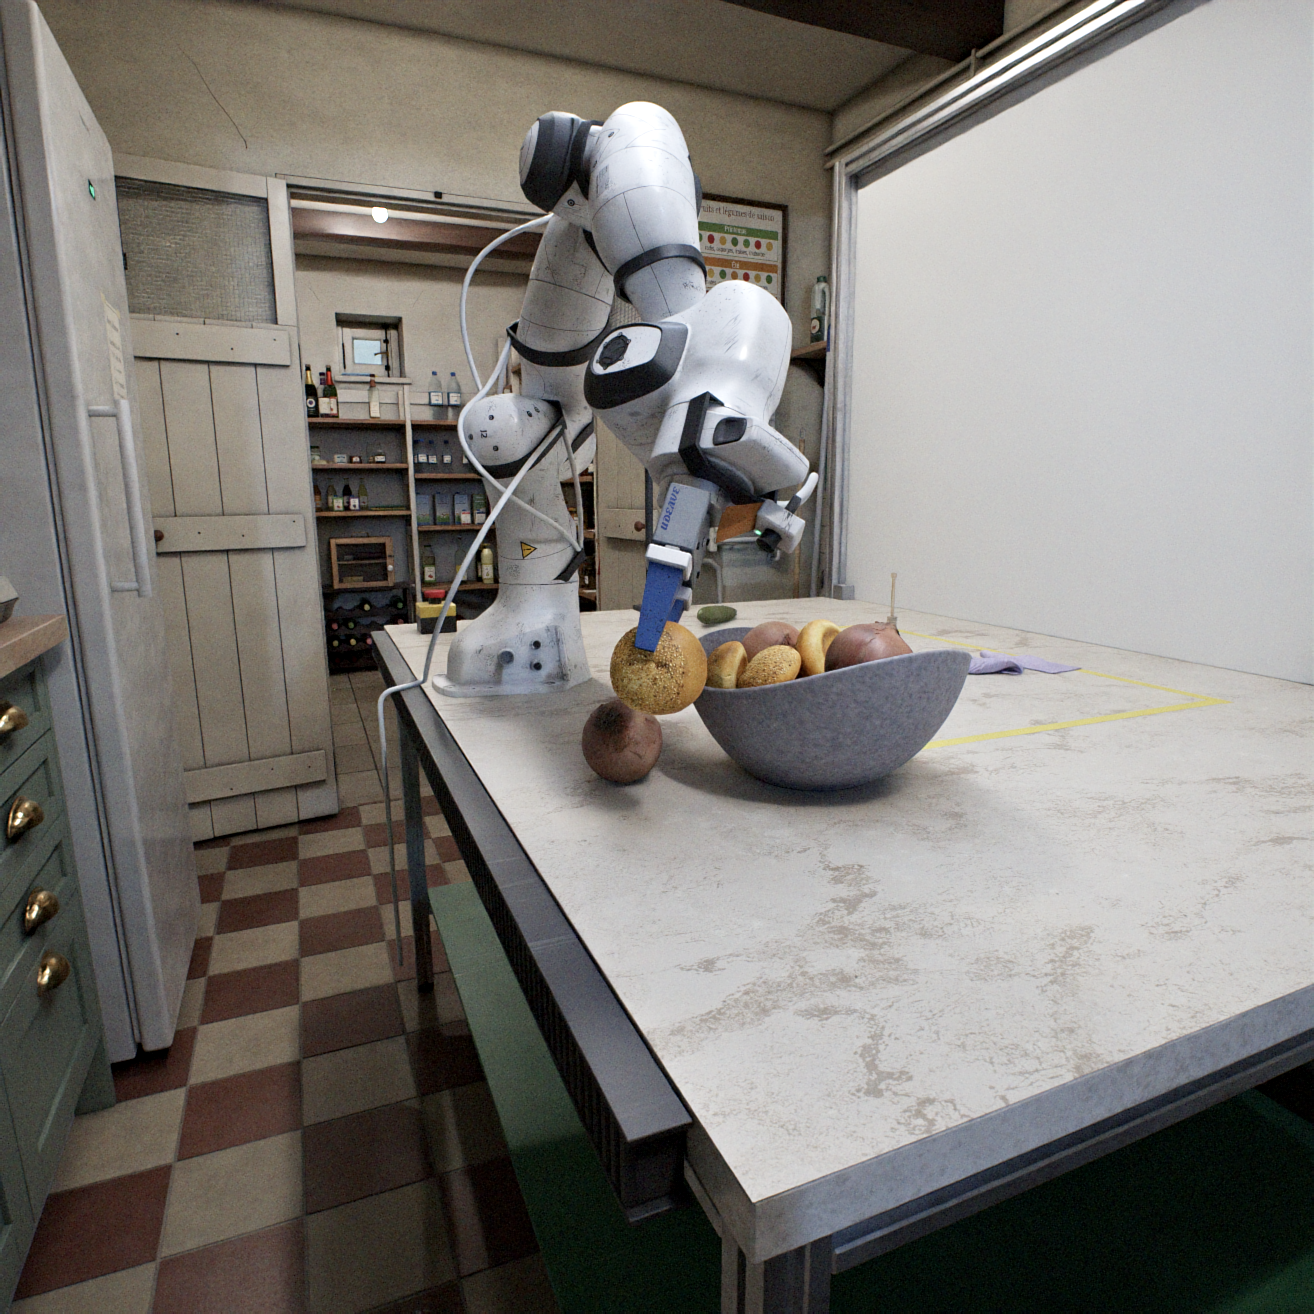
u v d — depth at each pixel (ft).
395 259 16.581
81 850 4.791
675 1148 1.168
